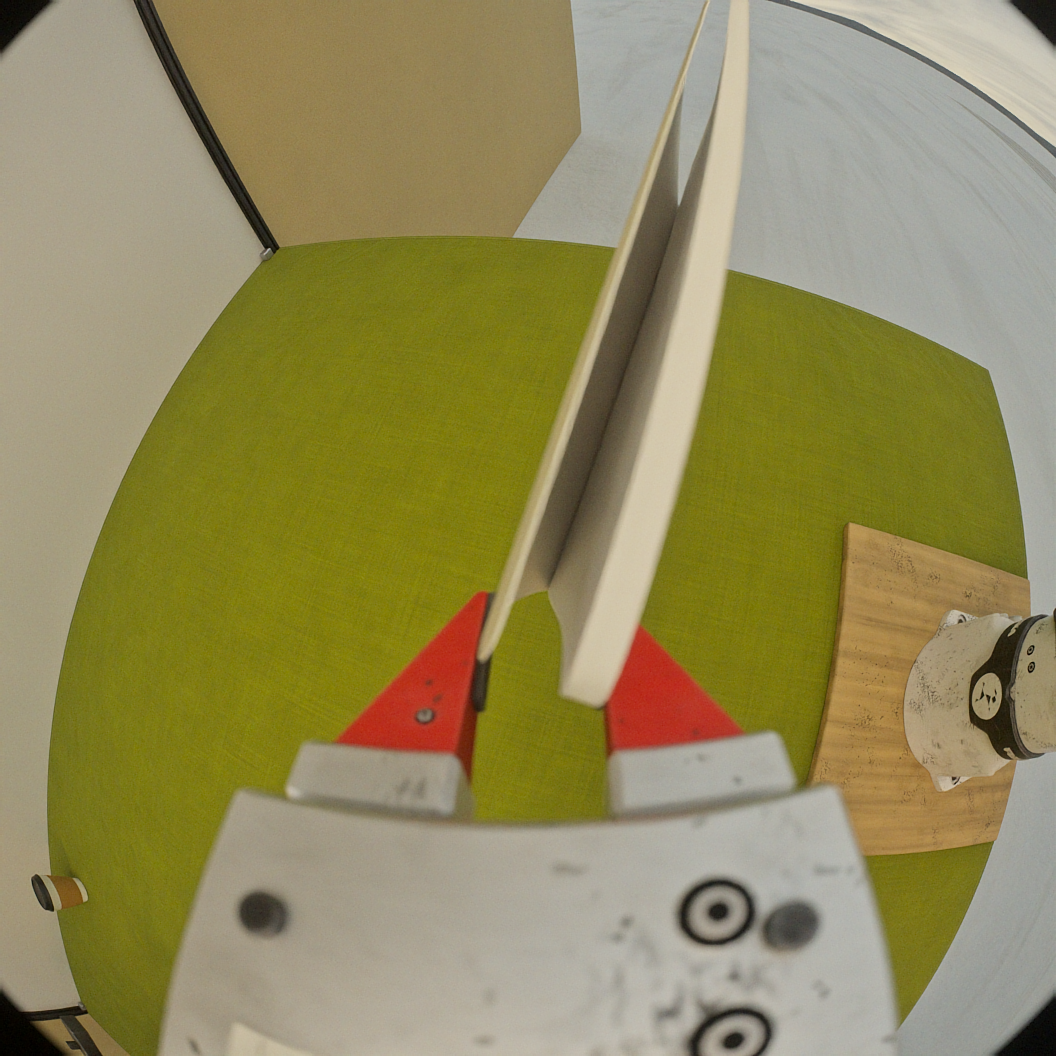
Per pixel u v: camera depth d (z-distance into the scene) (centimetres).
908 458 41.7
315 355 56.3
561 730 36.7
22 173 16.0
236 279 65.8
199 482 51.2
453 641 9.2
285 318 60.9
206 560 46.7
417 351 53.9
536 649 39.5
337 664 40.7
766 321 50.5
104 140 26.3
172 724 39.5
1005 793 24.1
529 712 37.5
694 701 7.2
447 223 138.7
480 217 159.5
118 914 28.1
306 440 50.9
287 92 56.4
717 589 39.5
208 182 49.7
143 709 40.3
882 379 45.8
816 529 40.3
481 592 10.8
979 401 43.2
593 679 5.8
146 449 55.6
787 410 45.5
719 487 43.1
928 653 31.6
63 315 35.1
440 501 45.8
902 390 45.0
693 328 5.8
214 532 48.0
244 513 48.3
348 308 59.2
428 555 43.8
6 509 32.7
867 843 27.1
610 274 7.0
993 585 33.4
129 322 47.4
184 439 54.7
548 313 53.8
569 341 51.7
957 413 42.9
